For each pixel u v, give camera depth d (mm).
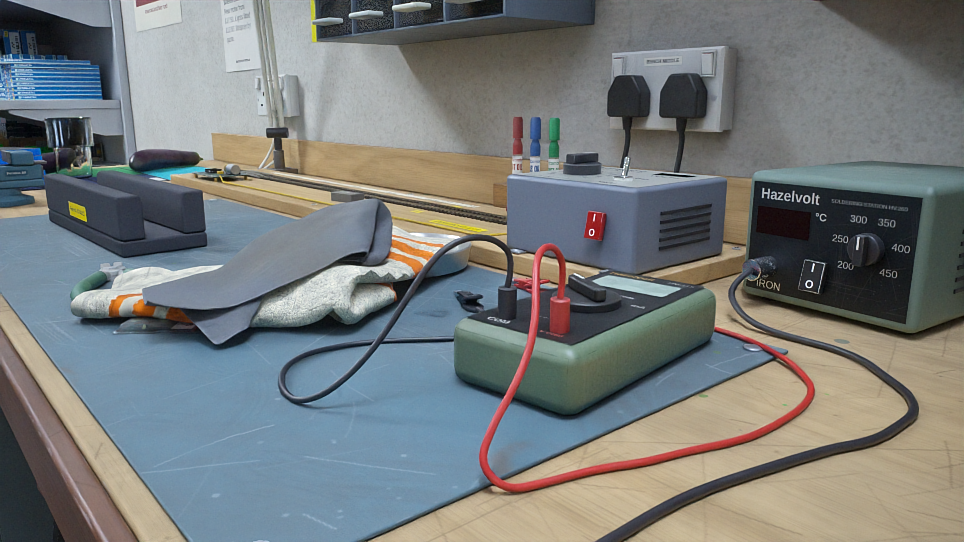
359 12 981
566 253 608
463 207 920
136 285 536
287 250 519
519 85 1010
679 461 313
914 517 270
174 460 310
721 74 742
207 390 385
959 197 458
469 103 1098
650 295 427
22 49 2716
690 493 280
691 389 382
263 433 335
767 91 737
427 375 404
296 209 964
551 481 292
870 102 664
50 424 351
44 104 2294
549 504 280
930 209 443
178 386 391
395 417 351
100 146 2678
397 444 324
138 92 2365
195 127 2010
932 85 624
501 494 287
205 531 259
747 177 763
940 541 255
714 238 621
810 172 526
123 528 266
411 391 382
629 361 373
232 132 1815
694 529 263
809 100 706
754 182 540
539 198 623
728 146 779
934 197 441
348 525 262
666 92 769
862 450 321
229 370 413
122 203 698
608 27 878
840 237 490
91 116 2387
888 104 652
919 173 515
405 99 1224
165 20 2064
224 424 344
